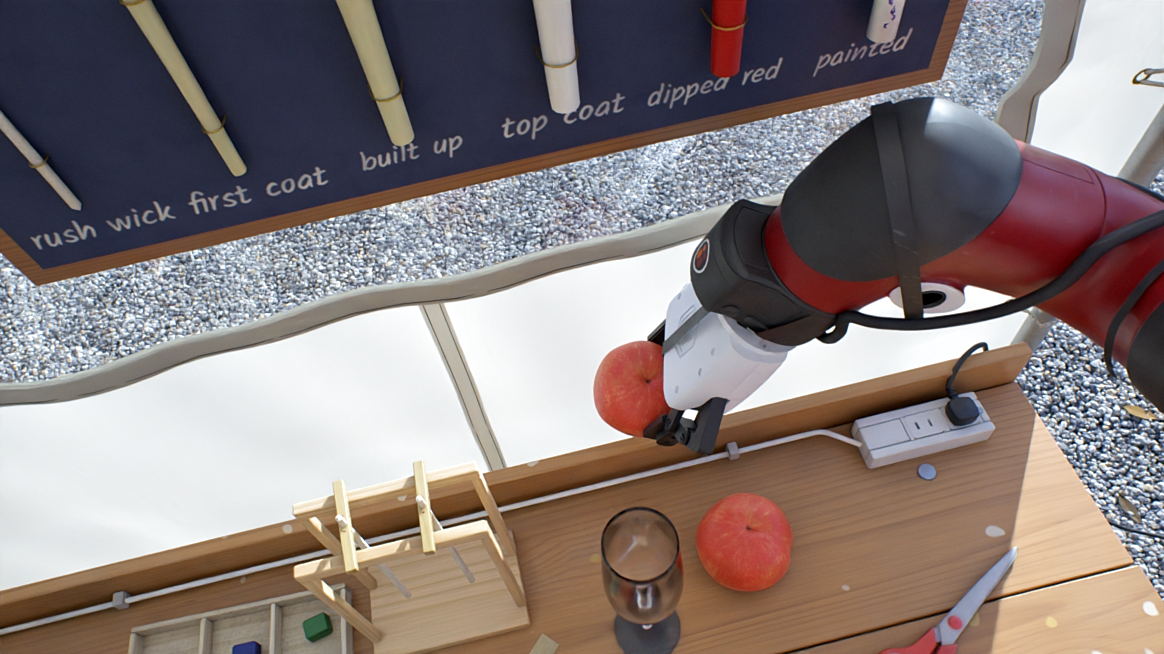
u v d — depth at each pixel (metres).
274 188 0.496
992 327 0.884
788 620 0.698
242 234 0.521
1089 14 0.565
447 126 0.487
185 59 0.416
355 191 0.512
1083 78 0.610
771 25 0.478
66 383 0.639
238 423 0.754
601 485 0.772
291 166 0.485
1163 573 1.439
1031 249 0.426
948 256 0.423
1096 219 0.429
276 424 0.778
